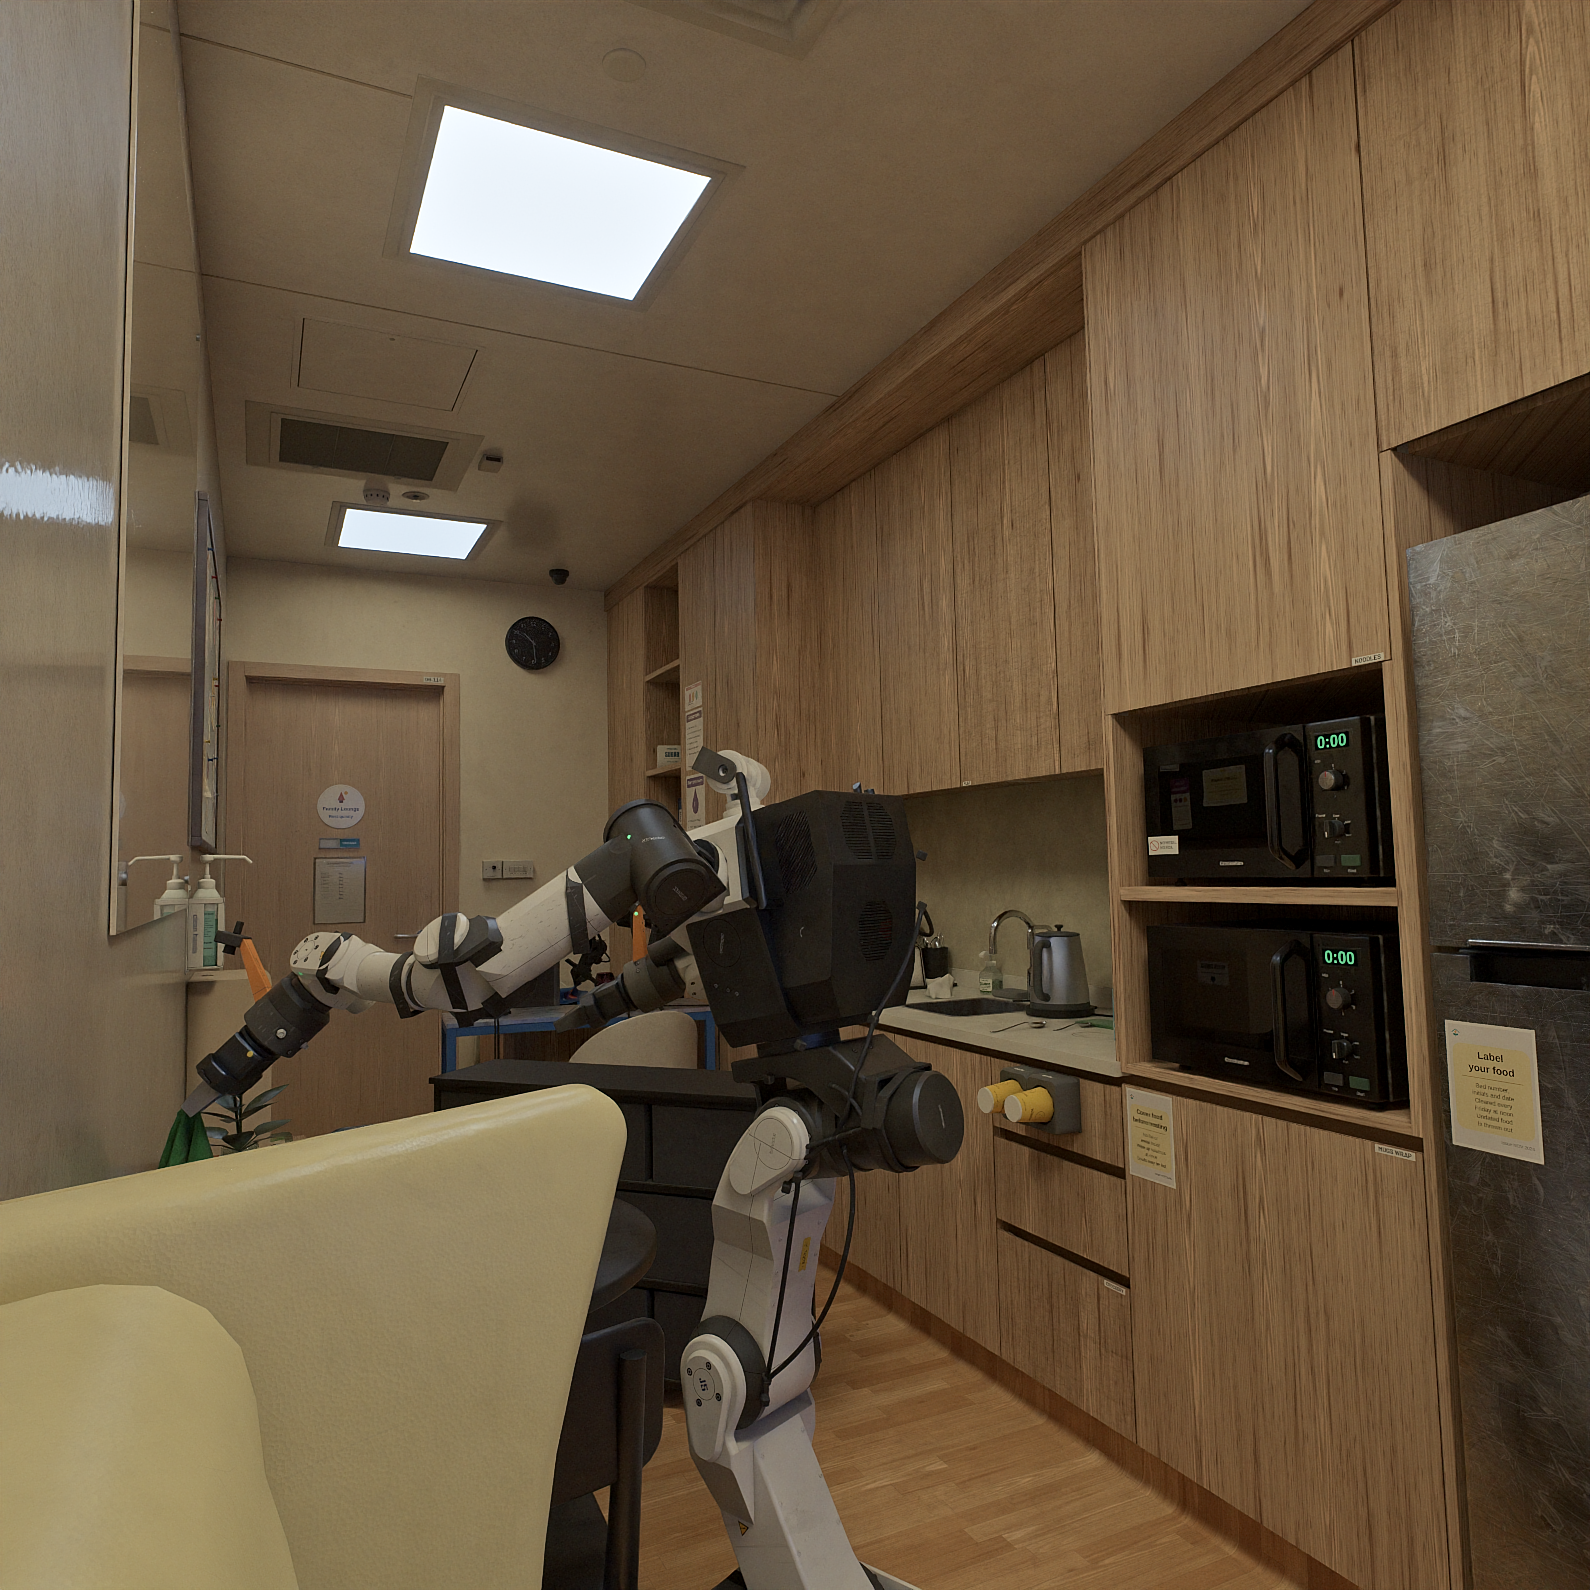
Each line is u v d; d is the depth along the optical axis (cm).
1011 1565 203.0
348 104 209.1
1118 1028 229.6
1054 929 335.7
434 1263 44.5
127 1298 33.4
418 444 373.9
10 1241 37.6
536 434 367.4
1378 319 178.3
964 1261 277.9
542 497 428.8
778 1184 143.0
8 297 66.7
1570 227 152.2
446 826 529.3
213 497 348.9
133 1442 25.5
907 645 354.3
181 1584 21.7
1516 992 148.3
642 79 204.1
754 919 141.9
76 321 90.9
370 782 524.2
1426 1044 169.3
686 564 467.1
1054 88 208.7
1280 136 196.1
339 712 520.6
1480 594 153.5
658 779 515.1
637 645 526.2
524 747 549.9
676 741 520.5
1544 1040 145.0
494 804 541.2
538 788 551.3
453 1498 43.0
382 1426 42.2
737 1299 150.1
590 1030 457.5
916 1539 211.4
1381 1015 179.7
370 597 523.5
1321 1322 185.1
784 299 283.8
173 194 173.2
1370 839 181.9
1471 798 154.4
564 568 528.8
